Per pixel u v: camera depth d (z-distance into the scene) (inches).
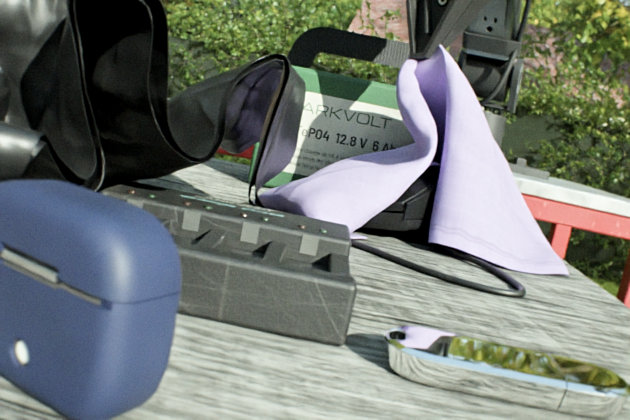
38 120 9.88
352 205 12.77
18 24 9.33
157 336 4.29
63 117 8.46
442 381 6.25
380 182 13.27
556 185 25.97
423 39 15.35
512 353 6.72
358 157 16.60
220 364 5.91
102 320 3.96
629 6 946.36
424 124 14.41
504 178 14.60
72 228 4.04
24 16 9.33
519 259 13.80
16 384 4.44
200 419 4.80
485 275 12.49
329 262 8.74
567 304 11.29
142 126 8.58
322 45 19.33
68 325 4.08
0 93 8.87
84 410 4.11
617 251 190.44
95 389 4.04
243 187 18.01
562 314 10.46
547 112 186.17
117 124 9.02
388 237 14.64
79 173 8.34
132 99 8.40
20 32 9.40
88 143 8.19
